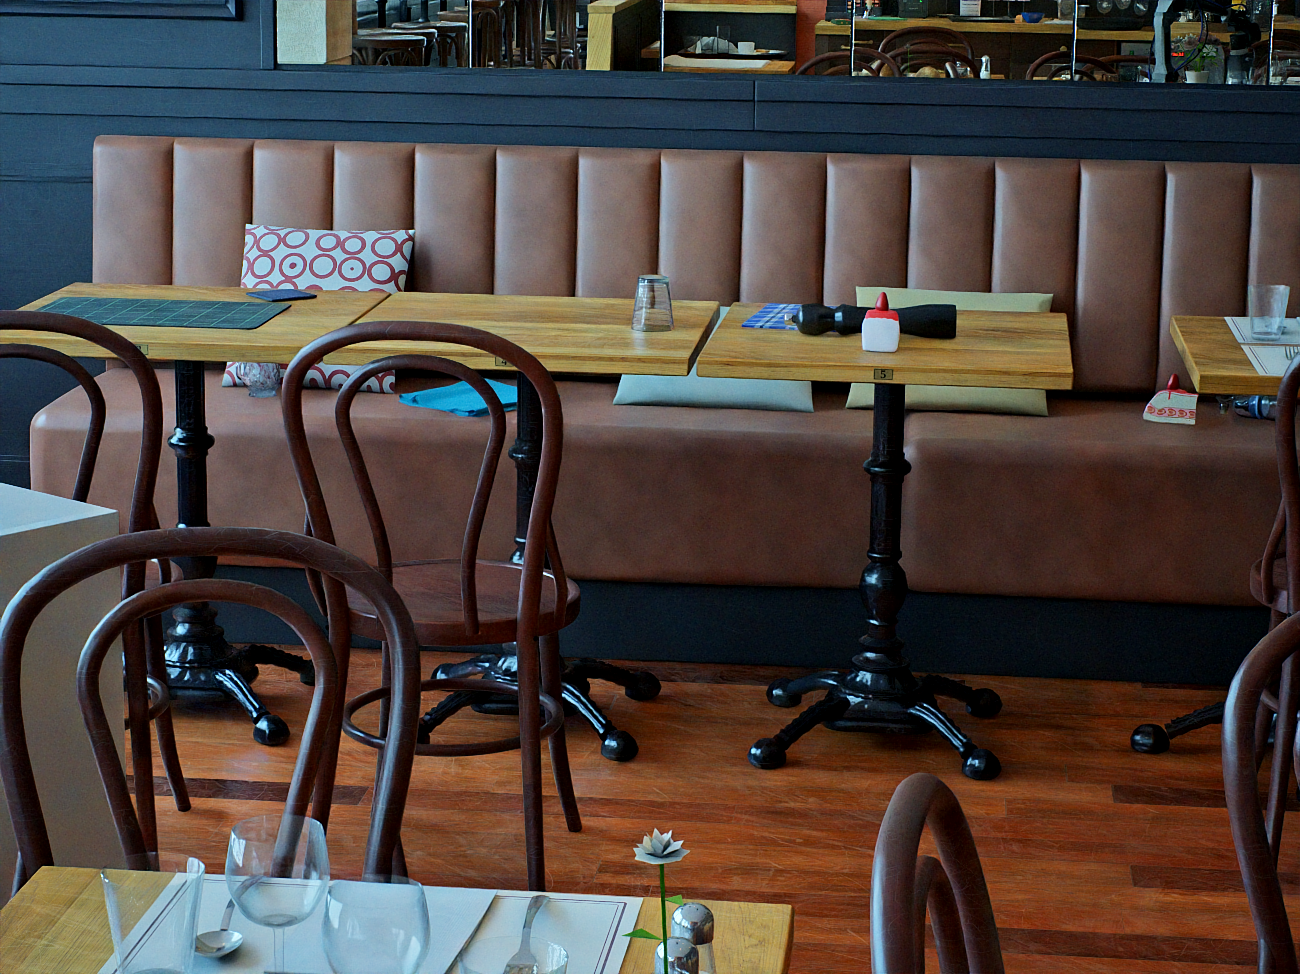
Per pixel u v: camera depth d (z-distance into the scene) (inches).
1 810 140.85
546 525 166.74
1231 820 102.15
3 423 250.98
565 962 86.56
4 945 87.39
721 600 224.34
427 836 184.54
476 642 169.10
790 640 224.43
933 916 84.64
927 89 234.81
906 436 221.76
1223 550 216.33
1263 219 230.44
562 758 183.59
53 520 141.54
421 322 162.27
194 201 239.63
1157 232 231.67
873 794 194.19
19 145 245.35
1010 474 216.99
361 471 166.41
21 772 109.53
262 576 228.10
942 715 200.72
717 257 235.42
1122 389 233.27
